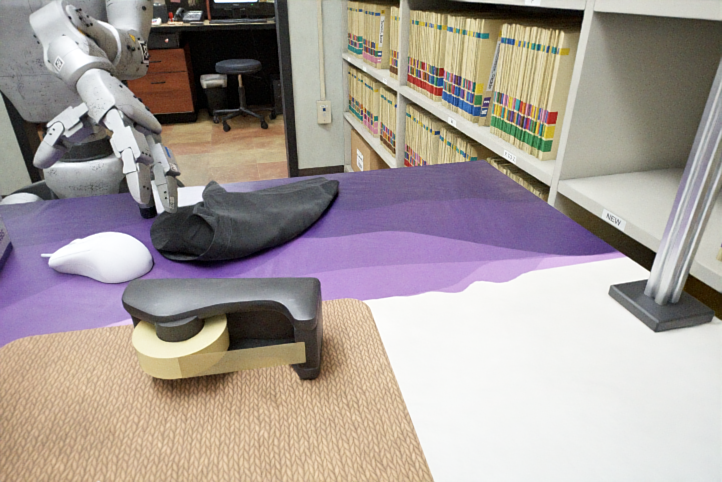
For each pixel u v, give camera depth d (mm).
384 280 482
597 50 773
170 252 530
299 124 2624
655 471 292
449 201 654
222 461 298
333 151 2742
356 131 2543
